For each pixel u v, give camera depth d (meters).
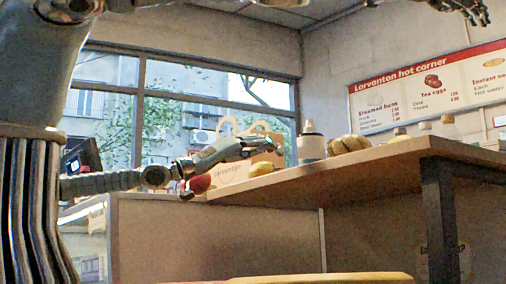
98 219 1.404
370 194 1.472
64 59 0.848
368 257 1.593
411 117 3.563
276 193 1.405
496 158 1.091
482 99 3.166
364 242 1.602
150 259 1.397
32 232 0.835
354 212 1.624
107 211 1.341
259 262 1.599
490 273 1.316
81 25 0.837
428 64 3.424
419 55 3.490
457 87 3.285
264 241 1.613
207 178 1.521
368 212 1.586
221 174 1.766
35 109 0.822
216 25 3.819
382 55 3.720
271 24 4.138
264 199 1.493
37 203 0.844
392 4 3.607
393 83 3.648
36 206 0.843
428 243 1.042
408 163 1.092
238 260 1.557
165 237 1.425
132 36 3.402
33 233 0.835
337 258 1.680
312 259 1.716
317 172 1.172
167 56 3.648
